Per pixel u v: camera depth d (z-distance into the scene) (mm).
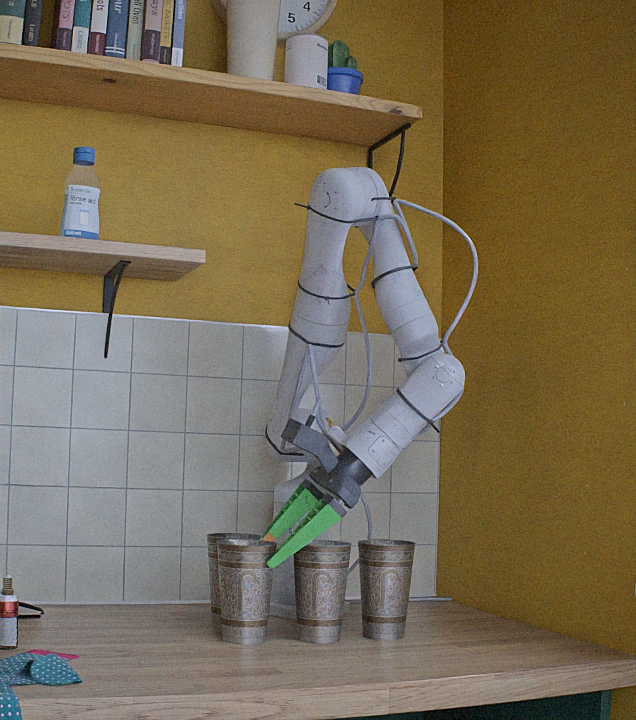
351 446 1402
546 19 1608
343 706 1125
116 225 1695
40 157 1655
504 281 1701
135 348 1683
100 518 1640
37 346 1623
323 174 1459
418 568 1846
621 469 1370
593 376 1448
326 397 1804
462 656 1303
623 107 1406
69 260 1544
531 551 1569
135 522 1661
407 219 1901
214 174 1766
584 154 1495
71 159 1674
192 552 1693
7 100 1640
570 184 1528
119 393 1668
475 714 1642
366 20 1903
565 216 1538
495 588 1662
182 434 1702
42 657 1113
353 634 1451
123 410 1668
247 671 1185
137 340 1685
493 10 1777
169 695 1053
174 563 1680
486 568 1695
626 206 1393
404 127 1732
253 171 1794
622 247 1398
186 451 1702
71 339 1645
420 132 1926
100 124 1697
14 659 1166
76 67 1494
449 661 1270
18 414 1603
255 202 1791
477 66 1826
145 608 1613
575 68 1525
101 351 1662
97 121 1695
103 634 1373
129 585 1649
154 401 1689
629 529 1343
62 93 1612
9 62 1470
